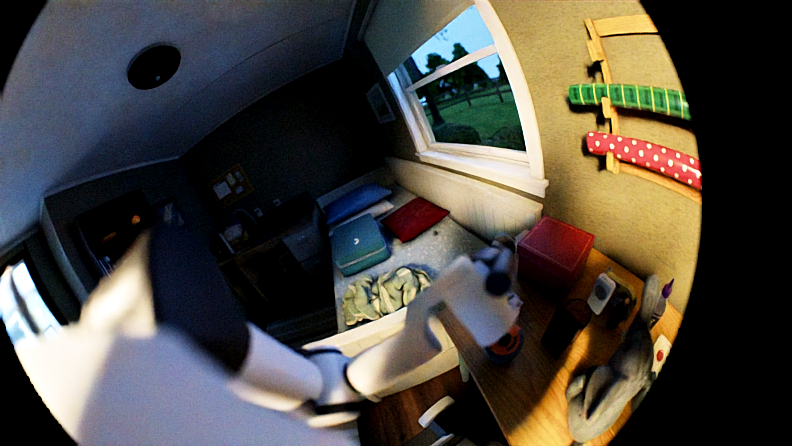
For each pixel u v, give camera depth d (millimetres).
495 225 808
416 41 730
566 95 265
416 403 710
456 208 1174
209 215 2389
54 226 367
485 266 235
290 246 2012
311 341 1462
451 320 470
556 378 150
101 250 700
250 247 2020
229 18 659
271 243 1977
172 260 107
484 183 815
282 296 2257
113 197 1014
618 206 190
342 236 1447
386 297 834
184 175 2153
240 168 2276
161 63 556
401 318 567
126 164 1207
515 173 611
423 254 1108
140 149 1229
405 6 606
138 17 271
